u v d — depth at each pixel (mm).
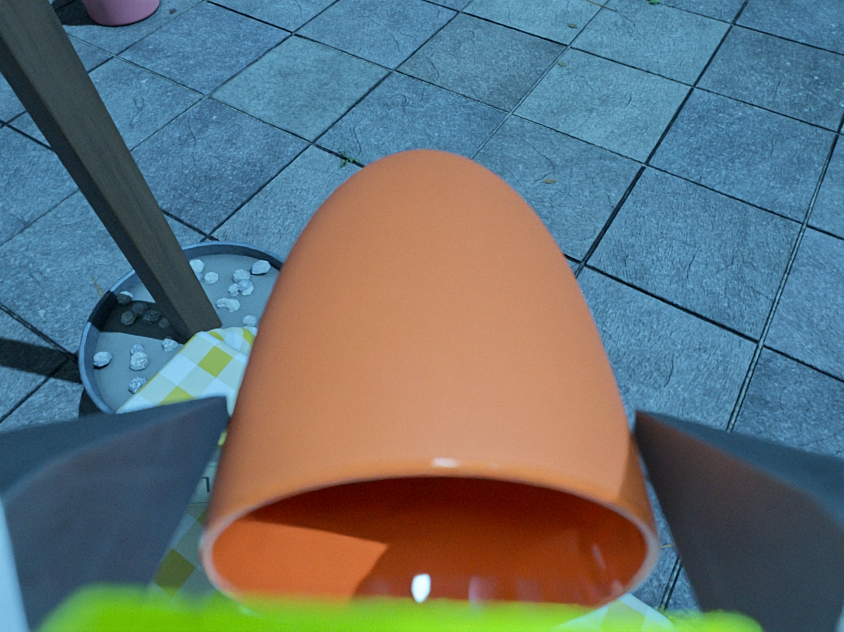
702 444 86
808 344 1402
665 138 1836
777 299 1482
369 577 148
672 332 1426
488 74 2042
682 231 1613
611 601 124
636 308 1468
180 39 2194
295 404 95
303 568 139
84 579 70
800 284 1504
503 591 144
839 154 1783
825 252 1563
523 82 2012
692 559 88
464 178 141
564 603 134
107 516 75
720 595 79
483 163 1781
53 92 615
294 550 138
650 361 1381
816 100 1935
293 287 122
